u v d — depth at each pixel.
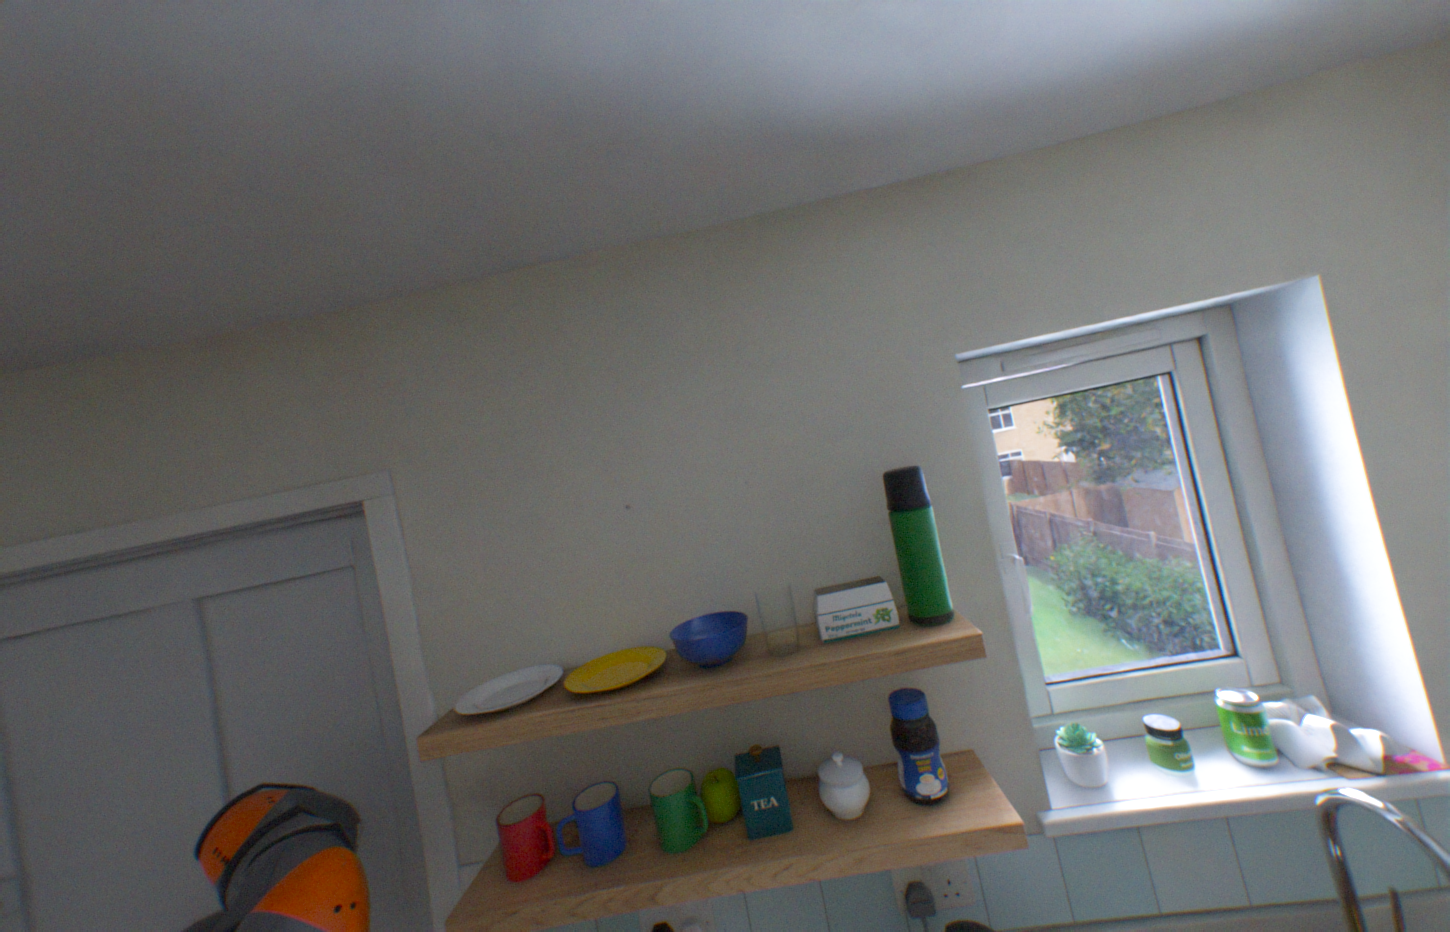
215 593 1.183
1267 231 1.008
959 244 1.039
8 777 1.217
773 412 1.058
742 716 1.056
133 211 0.714
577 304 1.083
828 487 1.050
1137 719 1.176
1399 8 0.868
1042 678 1.209
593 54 0.590
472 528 1.091
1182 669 1.193
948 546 1.036
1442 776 0.962
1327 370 1.018
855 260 1.051
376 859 1.171
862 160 0.937
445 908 1.073
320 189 0.727
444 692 1.092
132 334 1.062
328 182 0.716
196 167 0.654
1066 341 1.191
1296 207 1.006
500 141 0.699
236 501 1.106
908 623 0.938
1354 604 1.062
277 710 1.187
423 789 1.078
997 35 0.698
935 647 0.839
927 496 0.920
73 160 0.618
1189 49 0.832
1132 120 1.011
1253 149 1.011
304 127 0.618
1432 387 0.991
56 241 0.751
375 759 1.174
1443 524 0.988
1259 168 1.010
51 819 1.212
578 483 1.079
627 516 1.073
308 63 0.541
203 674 1.183
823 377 1.053
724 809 0.954
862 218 1.051
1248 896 0.998
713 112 0.727
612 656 1.039
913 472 0.911
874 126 0.840
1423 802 0.983
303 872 0.710
